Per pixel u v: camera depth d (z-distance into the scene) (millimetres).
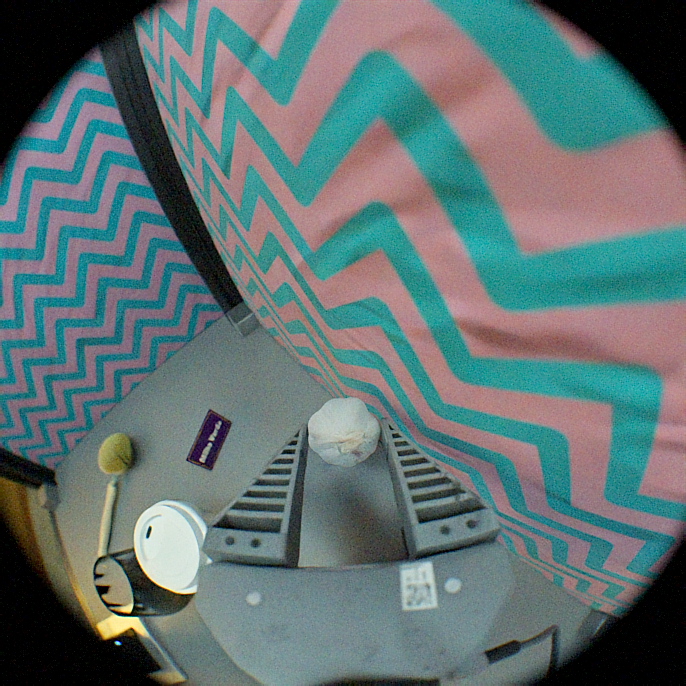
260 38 50
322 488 285
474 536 85
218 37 57
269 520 103
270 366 388
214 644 157
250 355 402
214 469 301
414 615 56
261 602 61
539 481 99
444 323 92
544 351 63
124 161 194
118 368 337
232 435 328
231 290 394
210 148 139
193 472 298
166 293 346
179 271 343
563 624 128
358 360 185
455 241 66
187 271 354
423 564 74
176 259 329
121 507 259
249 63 63
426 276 84
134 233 259
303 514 267
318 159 82
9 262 129
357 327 151
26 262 151
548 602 157
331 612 59
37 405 224
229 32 52
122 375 348
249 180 131
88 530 225
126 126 151
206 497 279
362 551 239
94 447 314
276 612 58
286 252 159
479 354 87
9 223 109
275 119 80
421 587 65
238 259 271
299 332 263
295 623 54
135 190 227
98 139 152
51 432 258
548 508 105
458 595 60
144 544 147
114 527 238
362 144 65
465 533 86
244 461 307
